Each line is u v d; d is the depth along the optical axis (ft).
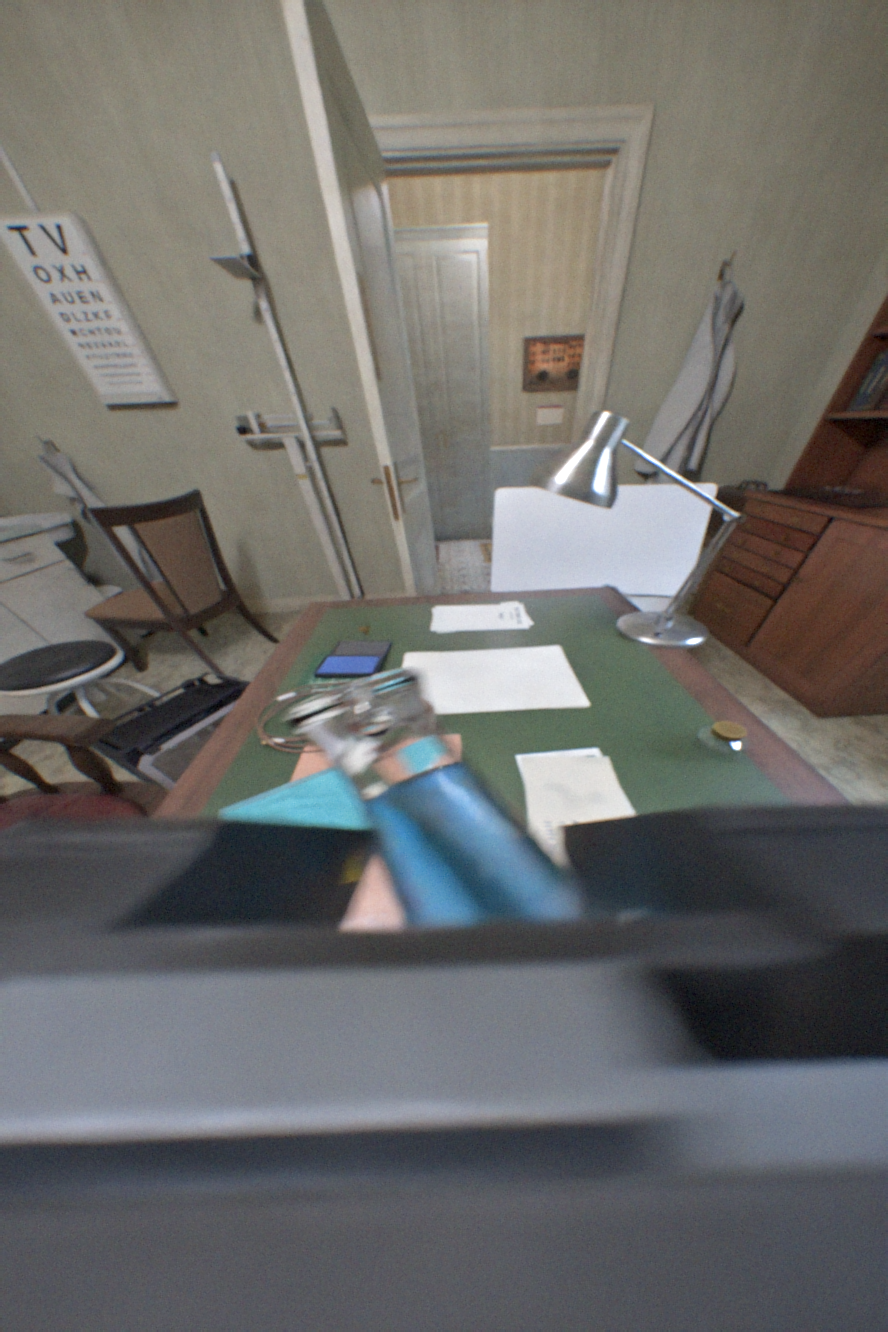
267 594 8.337
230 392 5.688
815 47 3.845
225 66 3.773
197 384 5.600
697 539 3.643
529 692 2.053
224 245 4.627
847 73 3.962
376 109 3.989
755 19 3.721
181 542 5.132
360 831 0.362
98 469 6.368
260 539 7.402
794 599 4.994
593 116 4.045
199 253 4.665
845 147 4.306
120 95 3.863
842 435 5.056
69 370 5.417
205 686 4.359
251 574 7.956
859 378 4.598
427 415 10.507
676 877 0.184
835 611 4.466
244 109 3.954
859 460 5.302
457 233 8.086
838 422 4.939
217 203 4.392
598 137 4.158
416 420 5.901
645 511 3.608
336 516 7.138
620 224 4.631
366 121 3.610
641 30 3.735
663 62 3.867
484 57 3.802
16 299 4.880
